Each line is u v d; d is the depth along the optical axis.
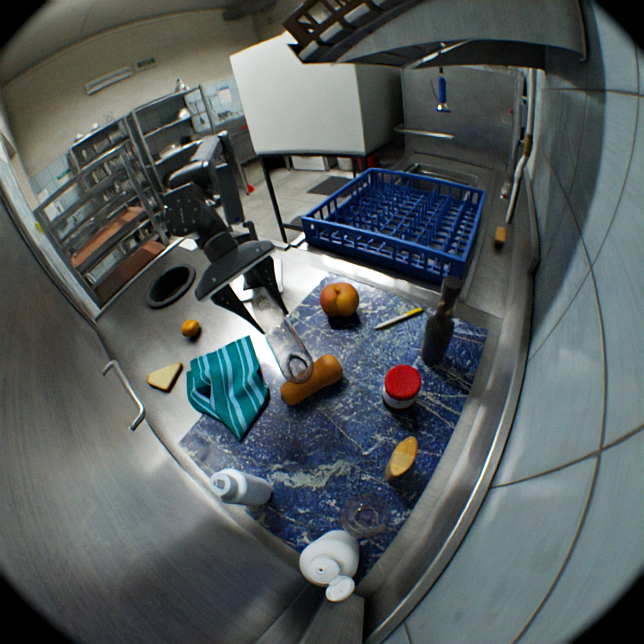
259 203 3.166
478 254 0.698
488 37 0.163
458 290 0.366
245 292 0.738
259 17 2.250
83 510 0.104
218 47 2.282
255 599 0.147
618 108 0.066
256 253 0.412
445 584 0.145
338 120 1.239
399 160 1.303
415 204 0.921
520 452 0.205
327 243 0.810
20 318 0.212
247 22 2.267
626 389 0.077
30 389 0.153
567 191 0.269
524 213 0.591
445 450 0.400
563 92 0.217
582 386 0.139
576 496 0.078
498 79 0.761
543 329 0.295
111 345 0.708
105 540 0.096
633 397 0.067
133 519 0.154
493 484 0.225
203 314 0.725
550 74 0.268
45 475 0.093
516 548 0.100
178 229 0.312
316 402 0.508
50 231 0.584
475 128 1.074
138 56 1.540
